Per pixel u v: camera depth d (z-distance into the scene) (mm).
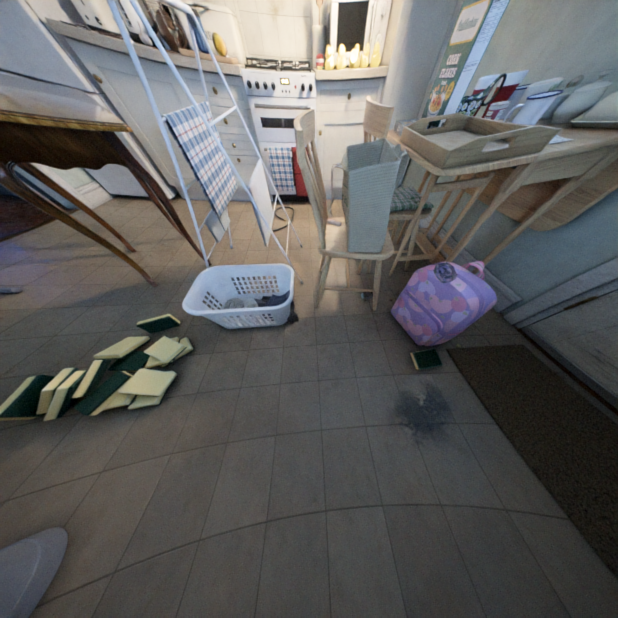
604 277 828
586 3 976
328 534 619
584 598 609
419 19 1487
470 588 590
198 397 855
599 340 863
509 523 655
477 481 698
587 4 973
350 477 686
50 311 1181
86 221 1827
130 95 1681
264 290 1295
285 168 1925
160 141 1856
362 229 745
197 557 611
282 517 638
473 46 834
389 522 634
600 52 913
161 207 1502
